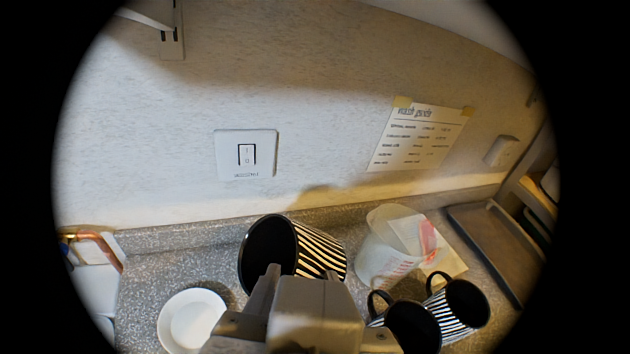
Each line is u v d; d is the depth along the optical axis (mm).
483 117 448
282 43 249
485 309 298
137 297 321
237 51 240
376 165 438
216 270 386
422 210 596
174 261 383
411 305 291
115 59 202
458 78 358
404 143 421
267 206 423
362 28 263
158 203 341
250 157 320
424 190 564
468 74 358
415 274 445
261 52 249
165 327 290
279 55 257
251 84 270
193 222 386
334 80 299
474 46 323
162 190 328
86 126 232
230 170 329
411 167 478
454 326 283
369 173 450
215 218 401
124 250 359
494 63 357
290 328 67
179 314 313
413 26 277
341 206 480
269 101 291
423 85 347
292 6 226
